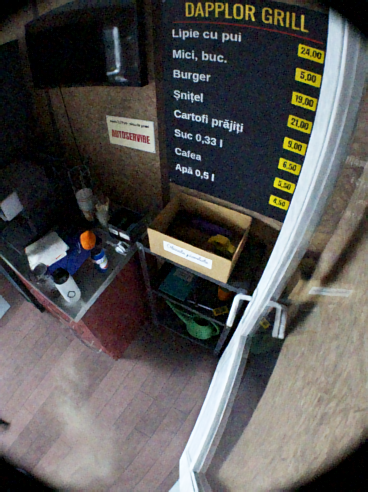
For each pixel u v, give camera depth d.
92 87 0.944
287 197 0.849
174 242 0.949
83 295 0.993
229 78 0.658
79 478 0.960
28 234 1.172
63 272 0.861
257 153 0.799
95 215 1.265
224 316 1.237
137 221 1.217
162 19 0.585
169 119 0.882
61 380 1.484
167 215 1.093
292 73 0.542
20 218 1.156
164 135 0.955
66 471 0.984
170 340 1.726
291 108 0.624
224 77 0.663
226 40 0.563
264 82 0.611
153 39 0.663
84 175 1.439
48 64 0.848
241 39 0.539
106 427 1.275
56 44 0.746
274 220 0.966
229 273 0.934
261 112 0.688
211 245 1.045
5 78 0.842
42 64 0.861
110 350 1.327
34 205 1.081
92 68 0.783
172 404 1.407
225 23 0.519
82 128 1.164
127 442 1.208
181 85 0.755
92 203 1.198
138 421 1.320
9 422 1.168
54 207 1.208
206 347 1.583
